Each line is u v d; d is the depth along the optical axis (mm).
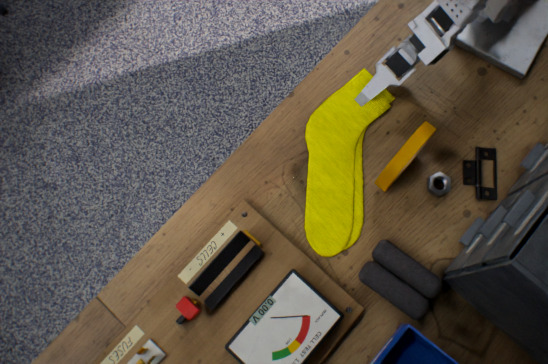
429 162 821
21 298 1636
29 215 1707
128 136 1779
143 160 1756
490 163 821
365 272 746
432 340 750
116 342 734
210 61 1853
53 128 1787
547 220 526
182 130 1784
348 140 826
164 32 1884
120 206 1714
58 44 1873
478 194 800
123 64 1851
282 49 1865
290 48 1866
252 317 711
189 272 759
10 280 1651
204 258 764
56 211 1710
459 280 703
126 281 774
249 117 1796
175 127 1787
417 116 842
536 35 860
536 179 696
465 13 703
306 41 1873
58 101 1814
